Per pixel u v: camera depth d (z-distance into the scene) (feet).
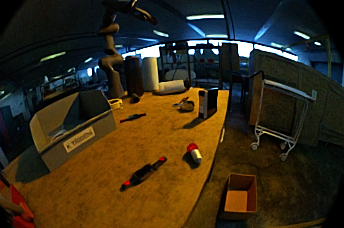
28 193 0.290
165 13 9.943
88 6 4.537
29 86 18.445
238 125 6.422
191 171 0.653
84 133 0.885
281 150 3.729
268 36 10.429
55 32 5.427
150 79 2.573
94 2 4.365
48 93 11.654
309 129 2.942
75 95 1.465
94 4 4.656
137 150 0.870
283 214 1.298
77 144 0.829
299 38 4.466
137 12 1.364
